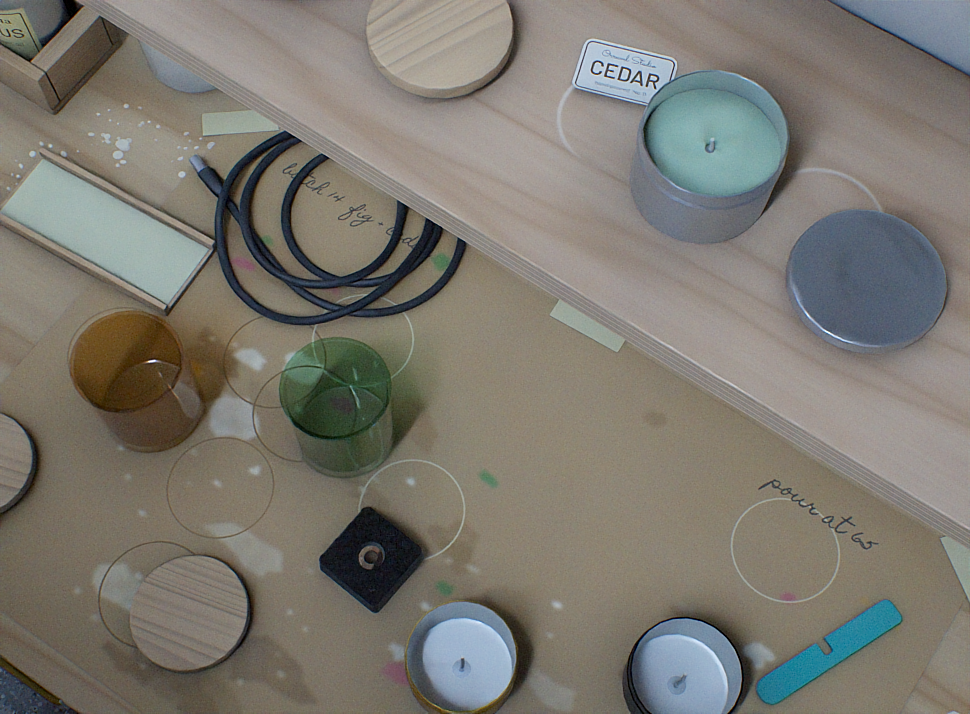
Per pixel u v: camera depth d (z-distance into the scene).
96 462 1.000
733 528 0.989
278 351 1.033
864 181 0.739
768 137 0.706
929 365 0.702
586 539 0.985
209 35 0.765
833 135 0.748
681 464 1.005
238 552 0.978
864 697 0.949
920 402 0.695
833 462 0.699
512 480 0.999
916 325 0.695
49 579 0.970
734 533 0.988
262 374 1.026
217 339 1.035
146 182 1.083
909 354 0.704
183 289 1.045
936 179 0.740
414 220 1.073
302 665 0.951
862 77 0.761
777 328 0.708
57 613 0.962
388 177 0.738
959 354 0.704
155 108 1.106
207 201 1.076
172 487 0.994
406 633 0.959
